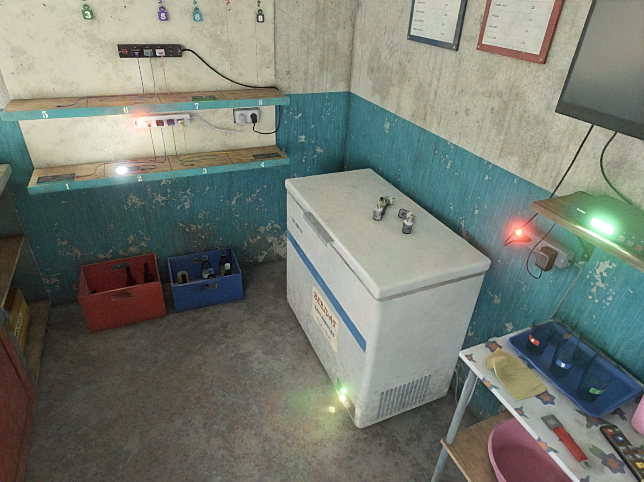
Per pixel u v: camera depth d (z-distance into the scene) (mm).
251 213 2663
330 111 2527
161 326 2340
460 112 1687
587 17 1059
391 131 2171
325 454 1753
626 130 1022
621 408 1123
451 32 1638
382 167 2317
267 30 2137
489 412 1850
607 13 1014
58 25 1786
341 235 1667
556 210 1145
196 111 2196
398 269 1486
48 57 1827
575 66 1109
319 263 1876
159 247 2521
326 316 1911
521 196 1483
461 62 1634
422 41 1805
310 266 1997
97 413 1863
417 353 1685
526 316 1559
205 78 2132
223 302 2527
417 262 1530
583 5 1171
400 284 1422
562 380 1191
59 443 1737
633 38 972
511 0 1365
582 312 1342
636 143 1108
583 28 1073
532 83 1362
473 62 1577
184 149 2271
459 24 1592
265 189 2617
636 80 982
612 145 1165
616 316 1242
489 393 1827
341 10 2251
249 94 2149
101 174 2002
